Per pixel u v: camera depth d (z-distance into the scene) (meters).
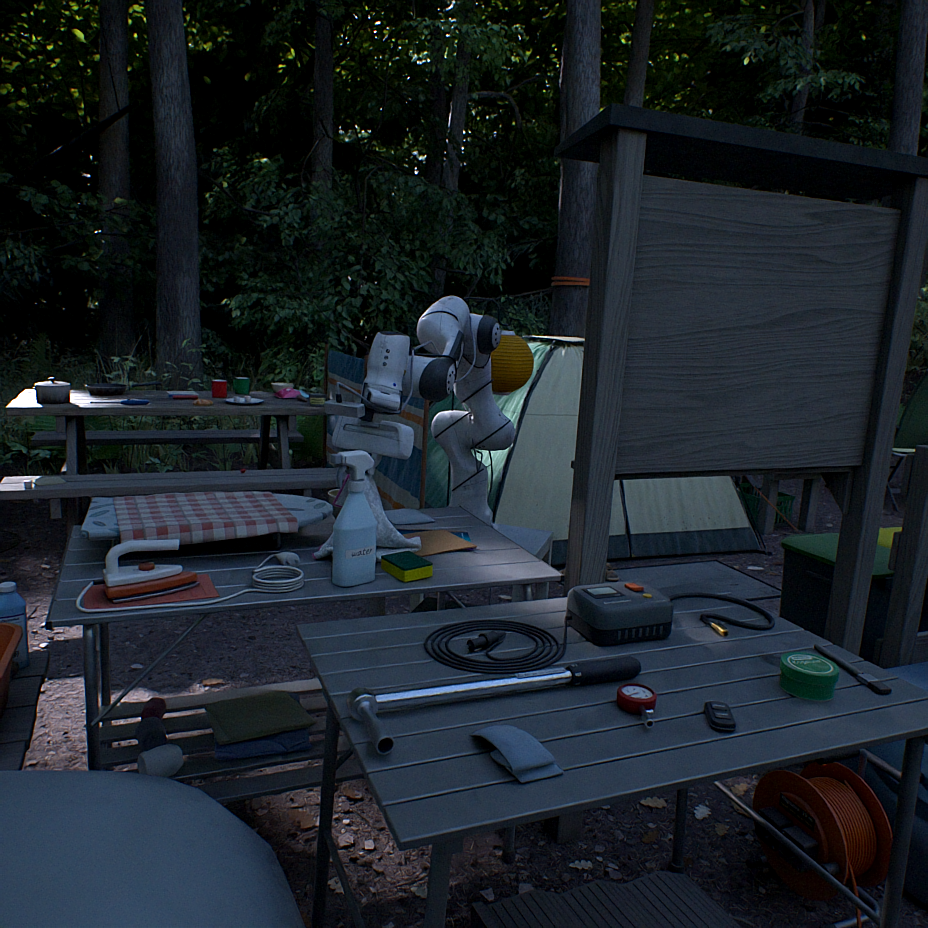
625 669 1.254
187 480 3.535
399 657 1.305
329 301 7.299
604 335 1.689
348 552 1.543
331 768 1.439
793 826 1.728
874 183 2.002
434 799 0.933
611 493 1.778
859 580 2.143
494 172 11.329
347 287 7.457
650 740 1.090
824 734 1.131
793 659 1.274
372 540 1.577
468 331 2.104
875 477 2.086
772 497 4.820
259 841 1.101
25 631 1.771
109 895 0.839
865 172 1.908
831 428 2.032
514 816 0.911
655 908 1.678
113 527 1.606
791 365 1.940
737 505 4.441
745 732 1.126
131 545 1.433
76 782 1.028
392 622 1.448
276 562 1.682
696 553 4.375
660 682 1.266
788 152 1.761
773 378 1.926
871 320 2.009
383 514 1.737
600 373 1.704
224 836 1.016
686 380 1.830
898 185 1.981
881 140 10.215
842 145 1.814
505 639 1.399
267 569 1.579
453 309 1.997
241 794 1.598
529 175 10.361
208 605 1.429
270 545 1.796
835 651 1.425
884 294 2.008
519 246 9.278
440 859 0.922
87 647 1.391
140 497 1.837
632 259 1.677
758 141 1.725
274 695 1.931
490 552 1.832
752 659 1.372
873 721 1.177
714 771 1.023
